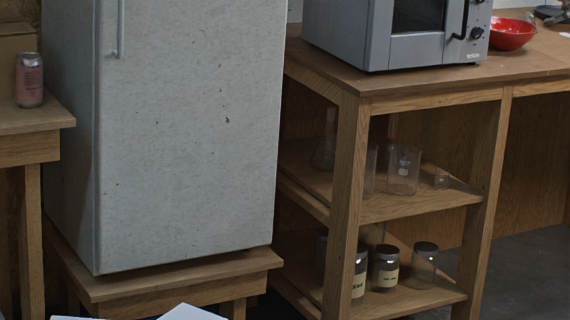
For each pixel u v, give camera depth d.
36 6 2.907
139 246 2.601
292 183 3.094
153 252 2.628
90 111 2.479
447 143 3.715
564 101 3.939
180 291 2.730
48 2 2.681
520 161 3.930
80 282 2.632
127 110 2.457
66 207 2.752
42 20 2.746
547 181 4.045
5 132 2.311
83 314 3.229
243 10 2.514
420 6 2.976
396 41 2.728
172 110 2.515
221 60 2.533
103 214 2.521
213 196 2.657
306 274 3.226
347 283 2.879
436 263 3.789
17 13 2.598
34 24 2.923
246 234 2.748
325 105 3.400
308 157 3.241
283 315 3.385
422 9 2.969
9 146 2.359
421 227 3.794
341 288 2.876
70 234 2.752
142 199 2.560
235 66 2.558
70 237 2.755
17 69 2.393
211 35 2.496
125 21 2.376
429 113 3.626
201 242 2.688
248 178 2.690
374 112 2.719
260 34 2.560
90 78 2.451
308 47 2.971
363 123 2.714
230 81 2.566
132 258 2.604
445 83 2.763
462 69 2.874
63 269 2.857
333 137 3.415
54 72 2.701
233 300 2.880
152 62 2.445
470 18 2.834
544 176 4.026
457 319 3.231
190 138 2.566
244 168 2.673
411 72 2.813
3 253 2.847
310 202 2.977
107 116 2.437
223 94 2.569
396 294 3.141
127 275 2.684
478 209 3.078
